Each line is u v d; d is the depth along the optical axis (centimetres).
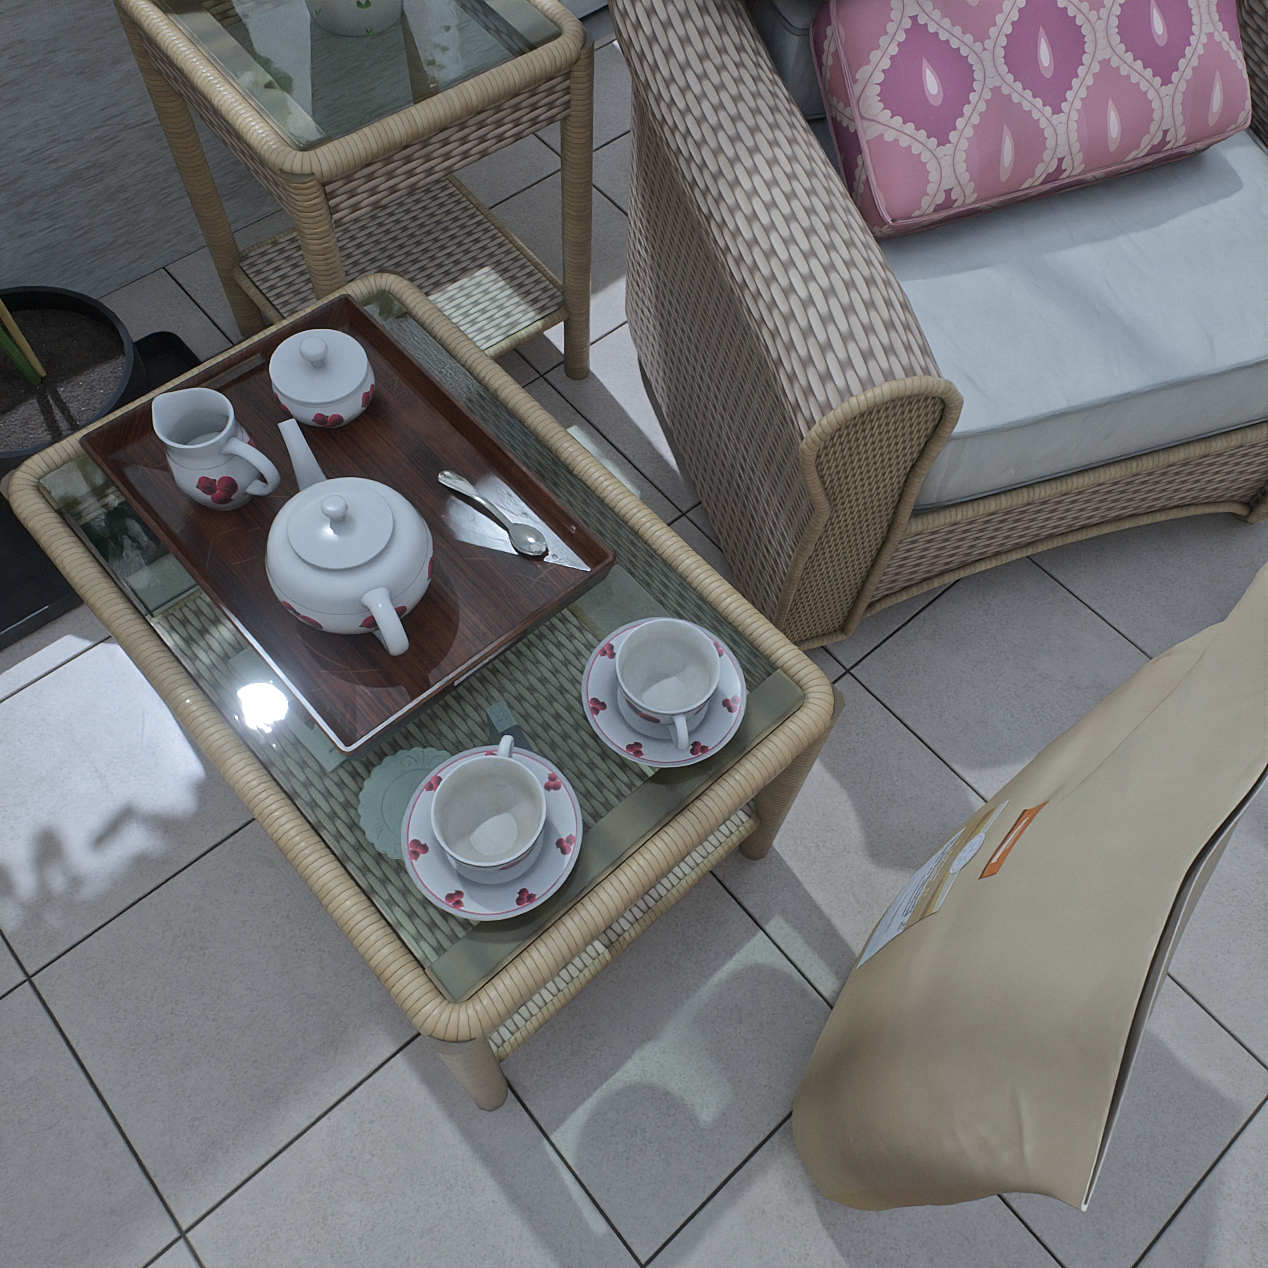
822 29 117.2
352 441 107.1
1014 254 123.0
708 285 127.3
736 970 128.4
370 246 161.1
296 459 95.8
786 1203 117.5
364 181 117.3
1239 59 122.6
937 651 149.8
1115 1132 122.4
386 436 107.6
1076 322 118.7
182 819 133.9
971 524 130.3
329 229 118.0
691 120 113.5
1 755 136.8
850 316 99.8
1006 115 114.8
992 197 119.6
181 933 127.6
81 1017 123.0
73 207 159.5
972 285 120.8
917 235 124.5
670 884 118.5
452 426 108.3
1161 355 118.0
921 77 113.6
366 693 94.5
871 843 136.4
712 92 113.1
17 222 155.6
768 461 121.9
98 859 131.2
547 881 86.2
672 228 134.0
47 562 149.4
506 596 99.7
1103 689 148.2
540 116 127.0
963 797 139.9
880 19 113.2
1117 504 139.1
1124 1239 117.6
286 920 128.8
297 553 88.8
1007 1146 65.7
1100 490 133.9
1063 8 115.3
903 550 130.4
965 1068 71.7
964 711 145.7
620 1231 115.5
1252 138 136.2
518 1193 116.7
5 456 128.1
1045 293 120.3
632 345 173.4
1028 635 151.6
